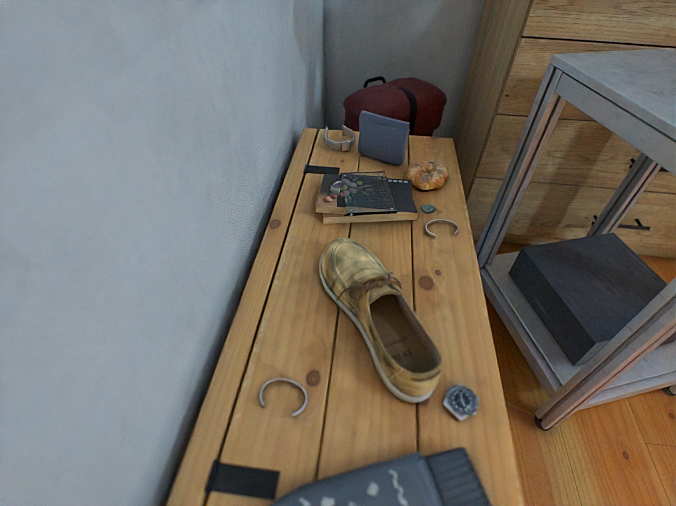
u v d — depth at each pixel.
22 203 0.217
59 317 0.253
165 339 0.399
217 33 0.455
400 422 0.446
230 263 0.577
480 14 1.183
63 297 0.255
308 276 0.603
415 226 0.690
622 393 0.791
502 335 1.048
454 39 1.244
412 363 0.482
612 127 0.576
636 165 0.920
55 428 0.257
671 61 0.656
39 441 0.244
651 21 0.771
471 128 1.185
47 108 0.228
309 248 0.647
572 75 0.631
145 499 0.385
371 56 1.314
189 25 0.387
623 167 1.017
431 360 0.474
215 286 0.525
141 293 0.347
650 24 0.775
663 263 1.248
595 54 0.671
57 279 0.248
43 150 0.228
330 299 0.572
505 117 0.958
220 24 0.460
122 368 0.328
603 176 1.044
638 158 0.912
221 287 0.549
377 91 1.076
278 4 0.701
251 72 0.590
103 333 0.299
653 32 0.784
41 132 0.225
